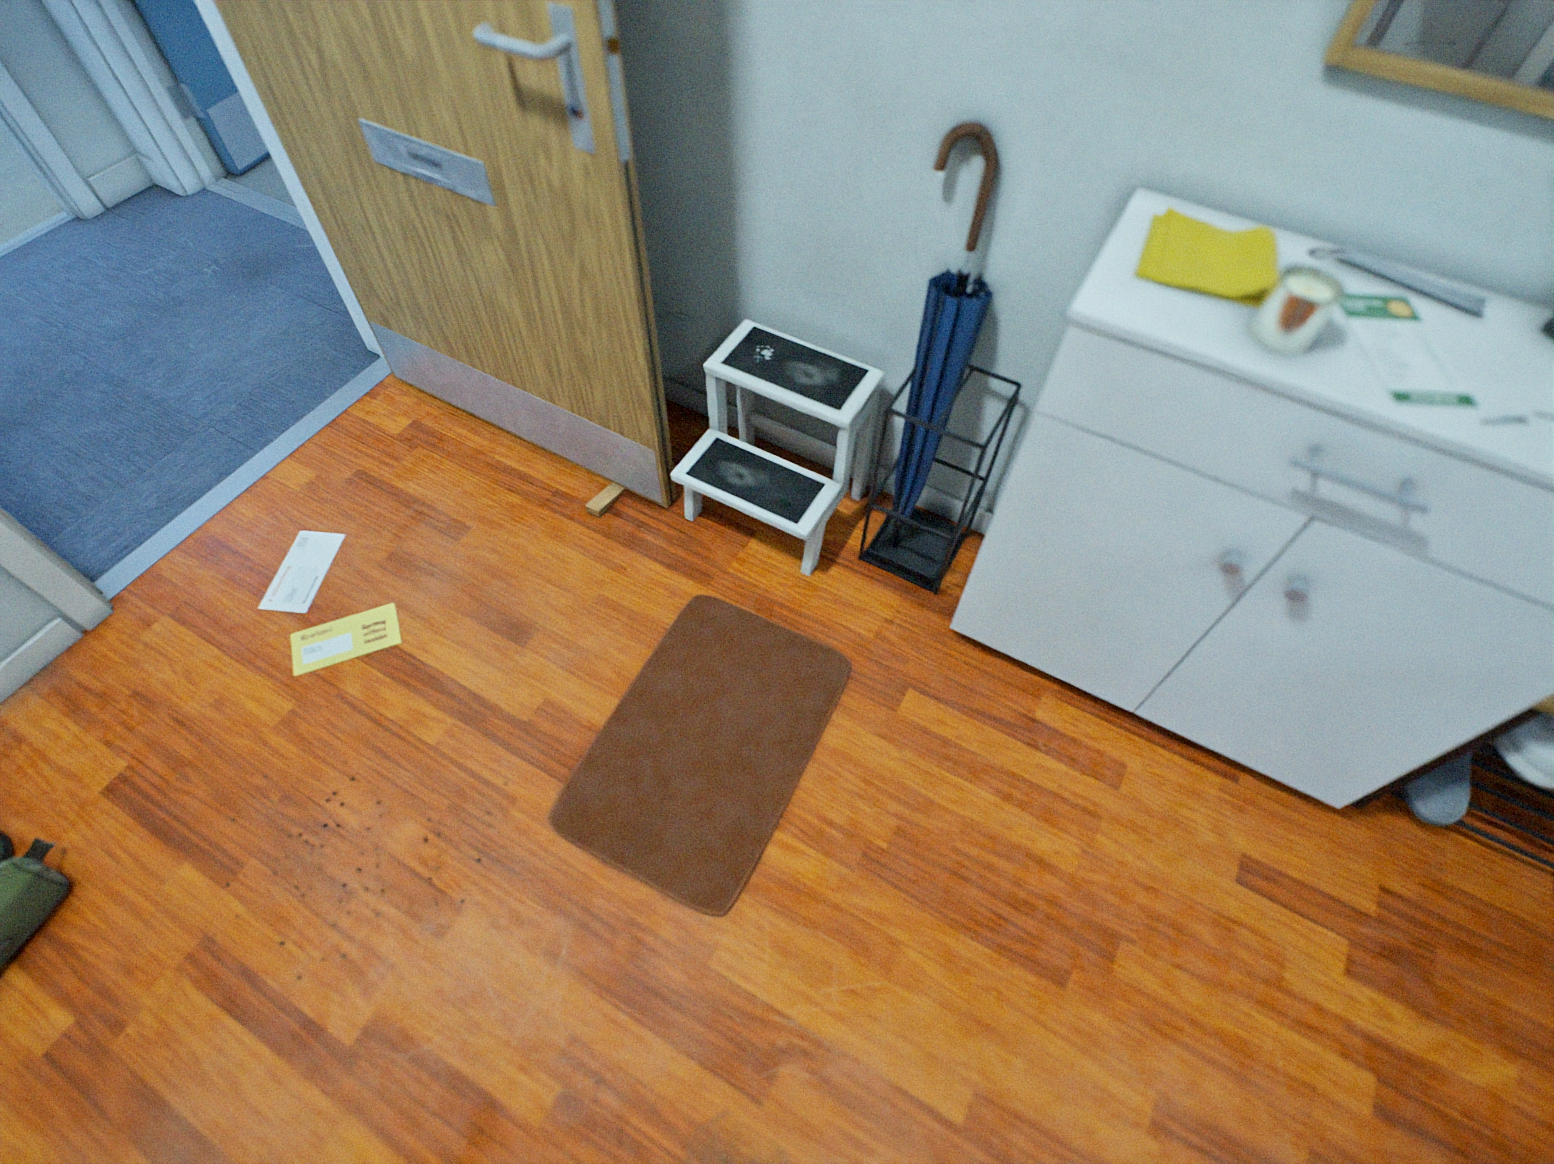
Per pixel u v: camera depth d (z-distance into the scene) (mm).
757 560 1831
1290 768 1444
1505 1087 1261
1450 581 1017
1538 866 1463
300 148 1603
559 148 1249
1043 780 1544
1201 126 1078
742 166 1493
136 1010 1291
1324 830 1496
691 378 2028
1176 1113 1237
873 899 1413
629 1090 1244
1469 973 1357
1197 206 1144
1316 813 1515
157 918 1371
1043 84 1138
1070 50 1091
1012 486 1284
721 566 1819
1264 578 1164
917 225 1401
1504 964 1366
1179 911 1410
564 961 1347
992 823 1494
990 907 1409
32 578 1546
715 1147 1204
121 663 1651
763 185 1500
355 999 1308
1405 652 1132
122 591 1752
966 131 1214
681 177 1582
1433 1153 1211
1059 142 1185
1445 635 1078
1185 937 1385
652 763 1540
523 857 1444
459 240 1555
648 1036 1286
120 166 2579
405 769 1533
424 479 1952
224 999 1303
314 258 2459
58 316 2284
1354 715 1270
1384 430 921
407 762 1541
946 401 1513
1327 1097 1252
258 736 1566
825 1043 1285
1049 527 1309
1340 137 1010
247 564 1799
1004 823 1495
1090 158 1179
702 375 1997
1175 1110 1240
